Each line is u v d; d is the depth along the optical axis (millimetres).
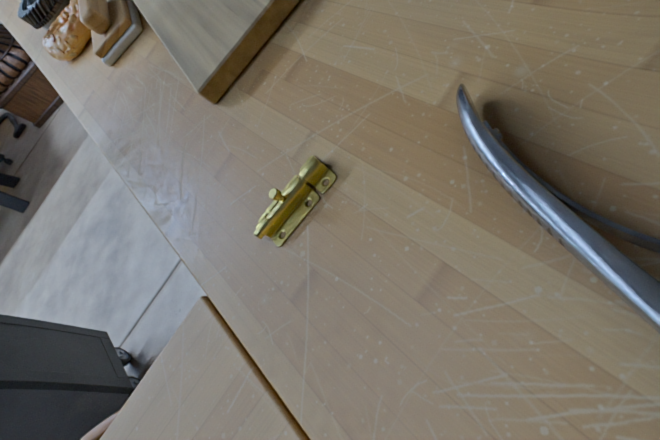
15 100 3375
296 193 254
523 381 163
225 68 338
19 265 2838
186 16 398
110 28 490
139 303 1966
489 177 198
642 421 142
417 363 187
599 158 175
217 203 305
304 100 292
